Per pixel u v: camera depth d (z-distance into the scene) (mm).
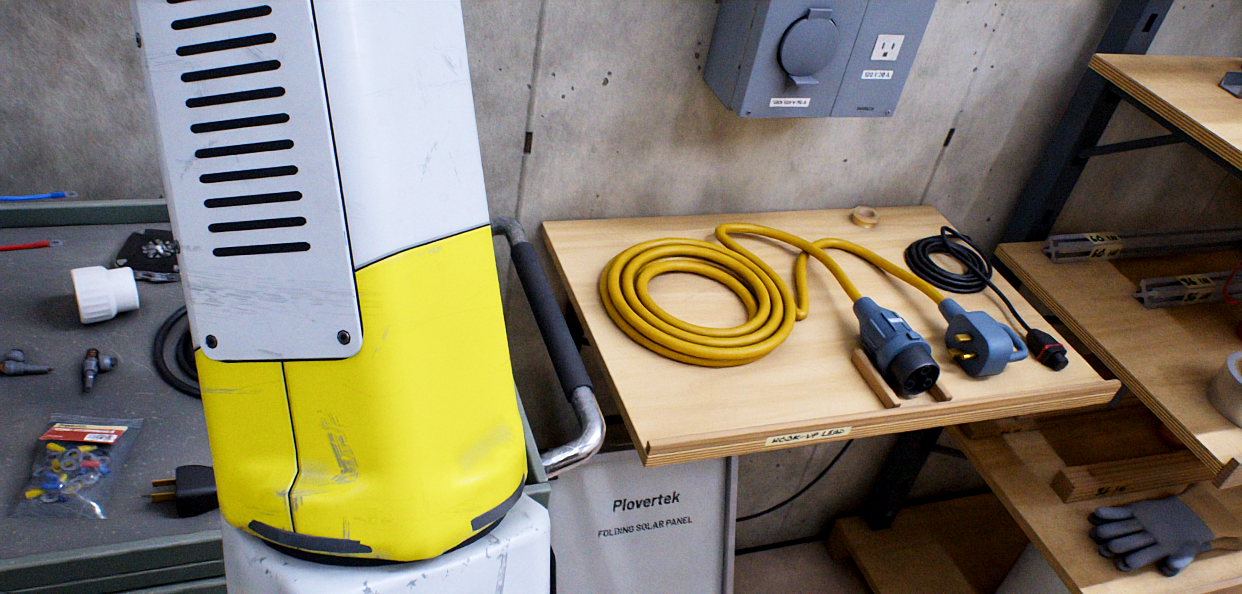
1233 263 1482
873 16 1030
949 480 1948
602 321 1060
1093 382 1103
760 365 1047
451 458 286
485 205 317
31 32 876
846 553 1877
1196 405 1176
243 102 260
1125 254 1429
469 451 296
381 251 263
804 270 1187
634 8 1052
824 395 1025
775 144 1239
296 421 277
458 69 302
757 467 1699
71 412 761
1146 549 1345
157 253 912
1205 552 1404
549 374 1379
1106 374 1579
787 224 1289
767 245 1240
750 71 1028
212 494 698
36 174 960
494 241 1195
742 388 1012
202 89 263
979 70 1269
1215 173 1575
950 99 1285
